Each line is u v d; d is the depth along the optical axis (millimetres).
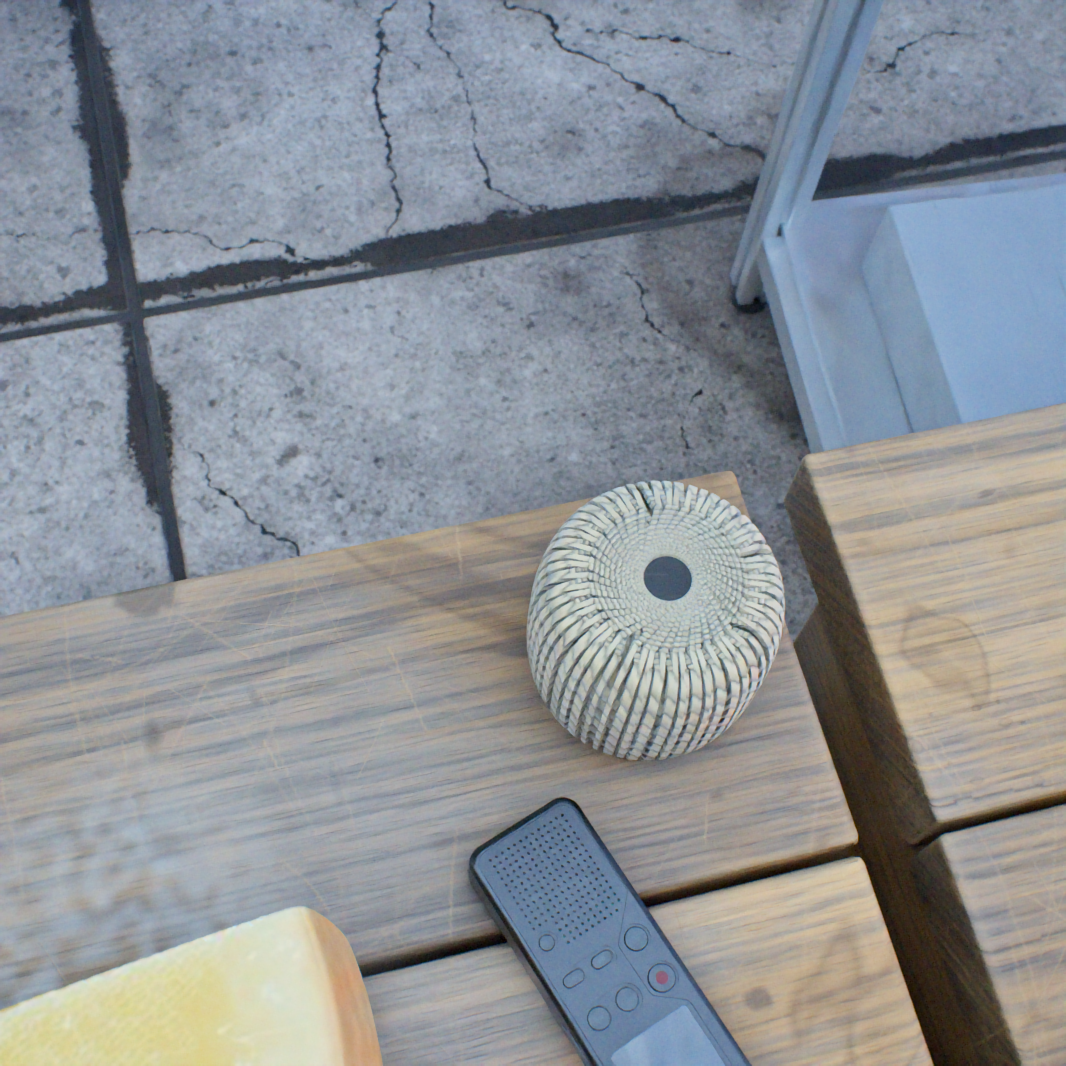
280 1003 343
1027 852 472
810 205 1475
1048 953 459
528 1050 438
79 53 1678
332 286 1568
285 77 1681
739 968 452
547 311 1571
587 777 474
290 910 353
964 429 537
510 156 1653
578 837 447
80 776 464
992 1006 457
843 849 474
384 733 476
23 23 1691
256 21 1713
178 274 1561
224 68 1681
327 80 1683
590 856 446
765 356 1563
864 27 1207
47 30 1689
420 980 445
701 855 465
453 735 477
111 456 1467
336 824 463
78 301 1540
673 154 1669
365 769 471
